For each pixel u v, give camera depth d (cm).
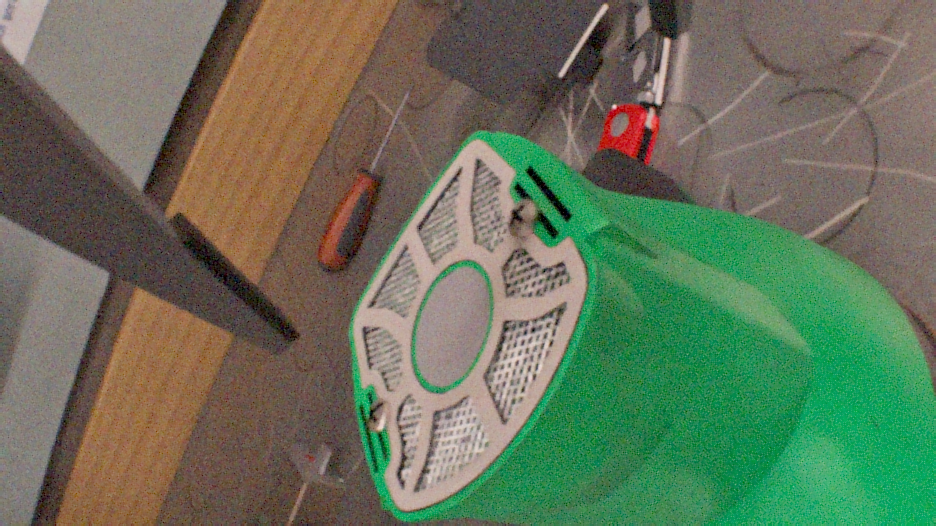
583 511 17.2
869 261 25.3
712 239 17.9
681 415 16.0
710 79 34.1
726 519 19.1
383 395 18.4
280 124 66.2
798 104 29.7
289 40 63.4
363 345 19.9
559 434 14.4
